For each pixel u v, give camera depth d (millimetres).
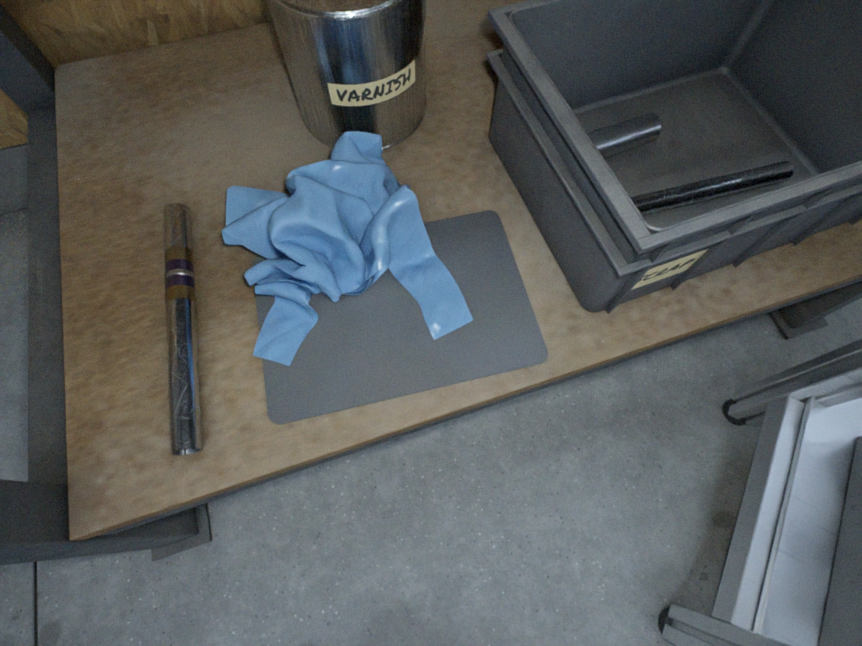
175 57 603
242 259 486
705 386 691
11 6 551
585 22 453
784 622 446
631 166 528
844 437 515
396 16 415
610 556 601
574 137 357
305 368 435
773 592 456
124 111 566
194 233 498
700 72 583
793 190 338
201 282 475
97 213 507
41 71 565
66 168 531
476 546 605
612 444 657
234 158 538
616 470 643
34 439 430
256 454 409
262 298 463
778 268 485
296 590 584
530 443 657
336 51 426
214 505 622
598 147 502
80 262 483
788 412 537
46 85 571
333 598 581
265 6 641
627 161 531
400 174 530
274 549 602
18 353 705
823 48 479
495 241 491
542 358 440
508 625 571
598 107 563
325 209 407
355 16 398
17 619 570
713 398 684
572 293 472
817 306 666
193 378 417
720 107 564
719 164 530
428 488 632
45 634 564
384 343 445
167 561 596
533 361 439
